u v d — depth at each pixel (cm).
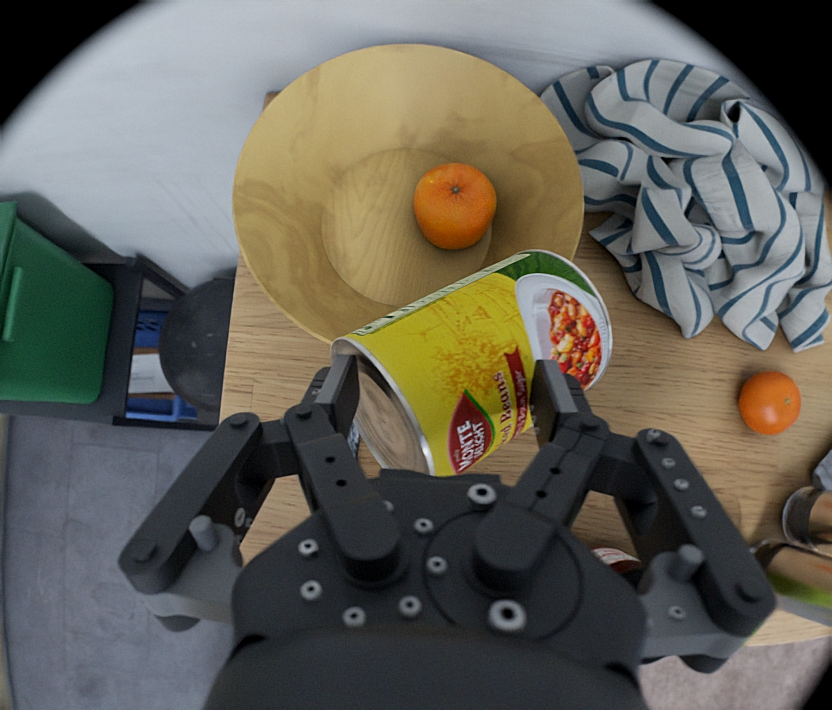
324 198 34.4
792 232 27.6
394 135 34.0
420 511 9.8
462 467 16.9
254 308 35.0
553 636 7.3
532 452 34.5
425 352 15.2
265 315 35.0
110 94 35.5
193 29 28.7
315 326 28.9
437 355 15.2
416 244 34.4
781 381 31.1
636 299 35.0
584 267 35.1
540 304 16.8
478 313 16.3
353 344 15.7
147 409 120.6
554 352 16.8
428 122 33.2
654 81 30.0
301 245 32.6
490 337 15.9
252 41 30.4
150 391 119.8
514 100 30.0
